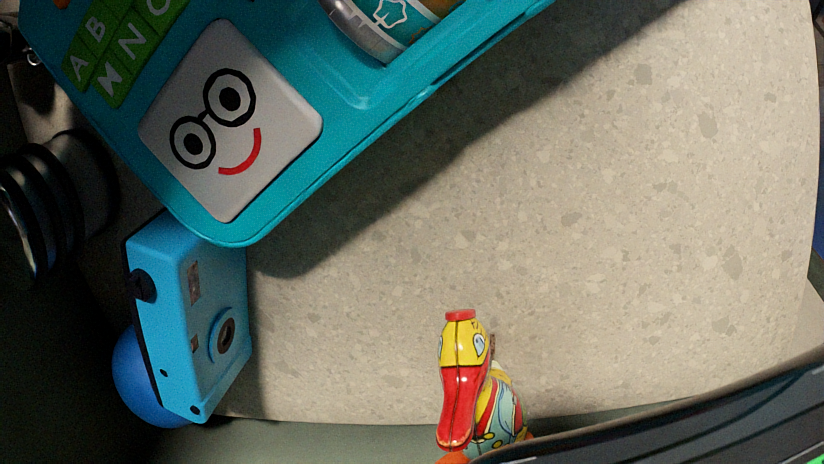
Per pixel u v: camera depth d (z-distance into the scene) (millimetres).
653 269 200
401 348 252
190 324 199
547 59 172
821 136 747
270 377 290
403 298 237
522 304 224
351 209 221
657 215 189
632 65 164
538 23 167
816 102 144
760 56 145
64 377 269
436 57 139
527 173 195
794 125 152
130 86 159
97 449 279
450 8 133
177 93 156
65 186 203
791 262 179
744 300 195
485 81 182
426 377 258
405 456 282
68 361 276
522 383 246
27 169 185
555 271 212
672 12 150
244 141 162
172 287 185
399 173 208
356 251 231
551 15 164
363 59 146
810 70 139
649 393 232
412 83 144
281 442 317
